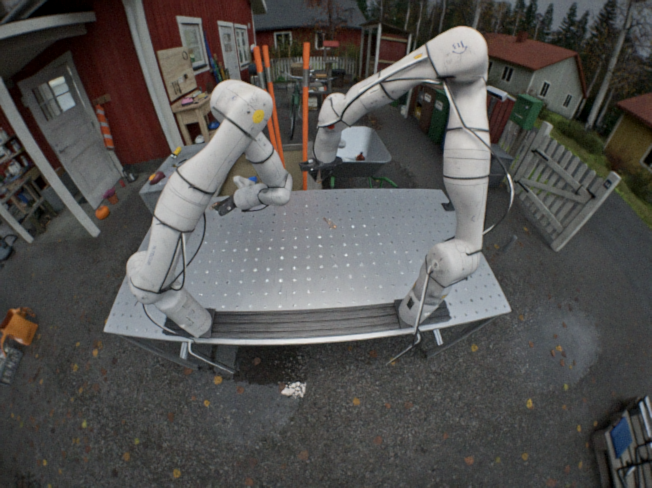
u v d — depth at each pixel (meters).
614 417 0.649
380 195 1.120
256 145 0.461
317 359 1.333
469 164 0.333
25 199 2.390
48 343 1.140
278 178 0.561
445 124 3.130
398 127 3.932
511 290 1.611
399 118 4.336
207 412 1.073
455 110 0.313
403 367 1.283
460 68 0.265
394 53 4.982
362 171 1.943
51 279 1.592
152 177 1.747
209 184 0.363
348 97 0.424
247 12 4.772
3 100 0.604
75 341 1.218
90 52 1.420
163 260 0.378
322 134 0.552
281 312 0.681
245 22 4.809
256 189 0.661
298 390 1.203
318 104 4.668
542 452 0.747
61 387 0.942
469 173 0.339
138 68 1.794
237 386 1.198
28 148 1.012
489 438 0.909
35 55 1.036
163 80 2.125
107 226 2.155
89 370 1.097
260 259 0.853
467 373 1.213
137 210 2.331
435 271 0.451
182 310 0.504
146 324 0.652
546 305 1.479
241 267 0.827
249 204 0.696
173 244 0.377
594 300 1.434
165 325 0.629
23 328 1.040
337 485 0.834
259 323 0.660
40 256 1.806
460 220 0.425
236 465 0.884
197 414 1.056
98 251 1.887
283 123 3.967
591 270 1.692
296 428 1.053
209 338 0.639
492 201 2.455
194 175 0.338
